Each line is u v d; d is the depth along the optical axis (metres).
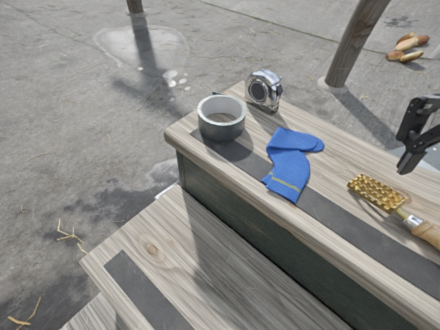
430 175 0.459
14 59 1.753
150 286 0.503
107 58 1.868
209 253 0.552
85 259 0.533
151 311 0.475
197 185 0.587
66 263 0.913
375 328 0.427
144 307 0.478
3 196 1.084
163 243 0.563
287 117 0.551
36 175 1.158
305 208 0.401
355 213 0.401
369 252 0.359
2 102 1.470
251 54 1.995
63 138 1.318
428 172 0.463
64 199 1.082
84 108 1.483
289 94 1.663
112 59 1.861
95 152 1.264
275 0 2.835
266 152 0.480
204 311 0.480
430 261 0.358
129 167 1.211
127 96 1.576
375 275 0.340
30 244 0.955
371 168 0.464
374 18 1.394
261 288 0.510
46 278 0.882
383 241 0.371
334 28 2.390
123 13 2.414
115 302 0.483
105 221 1.025
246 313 0.480
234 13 2.547
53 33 2.043
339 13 2.618
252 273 0.529
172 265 0.533
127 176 1.176
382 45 2.164
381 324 0.410
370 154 0.488
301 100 1.625
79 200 1.082
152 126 1.407
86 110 1.472
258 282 0.518
